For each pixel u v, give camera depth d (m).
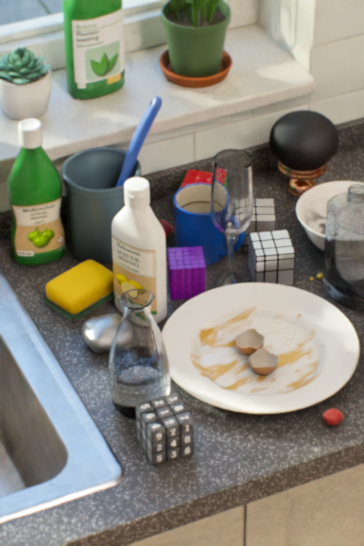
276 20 2.556
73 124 2.378
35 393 2.117
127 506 1.957
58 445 2.058
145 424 1.997
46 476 2.141
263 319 2.231
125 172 2.314
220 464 2.014
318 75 2.499
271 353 2.147
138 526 1.948
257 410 2.057
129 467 2.010
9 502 1.959
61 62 2.499
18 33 2.462
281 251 2.270
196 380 2.110
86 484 1.981
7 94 2.352
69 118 2.391
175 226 2.322
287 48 2.545
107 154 2.351
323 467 2.039
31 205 2.271
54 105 2.420
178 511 1.965
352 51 2.502
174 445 2.005
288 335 2.204
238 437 2.052
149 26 2.532
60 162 2.378
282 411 2.055
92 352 2.185
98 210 2.283
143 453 2.030
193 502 1.967
